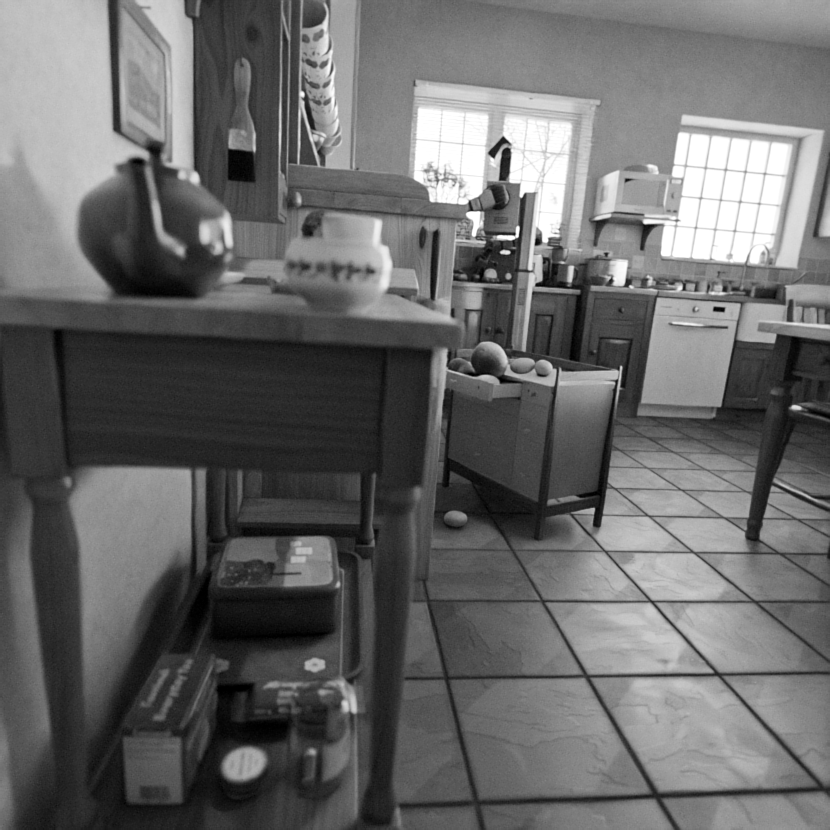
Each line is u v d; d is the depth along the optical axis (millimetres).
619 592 1677
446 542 1922
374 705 627
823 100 4306
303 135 1702
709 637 1484
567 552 1910
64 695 578
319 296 536
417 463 557
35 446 514
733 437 3720
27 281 592
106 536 818
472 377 2020
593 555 1901
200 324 487
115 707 877
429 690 1220
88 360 511
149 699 712
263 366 529
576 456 2023
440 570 1731
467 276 4260
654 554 1942
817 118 4331
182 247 544
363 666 921
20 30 561
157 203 500
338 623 1076
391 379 536
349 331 502
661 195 3959
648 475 2796
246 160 1168
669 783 1029
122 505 873
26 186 583
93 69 718
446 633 1423
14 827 609
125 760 675
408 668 1285
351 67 2937
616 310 3895
